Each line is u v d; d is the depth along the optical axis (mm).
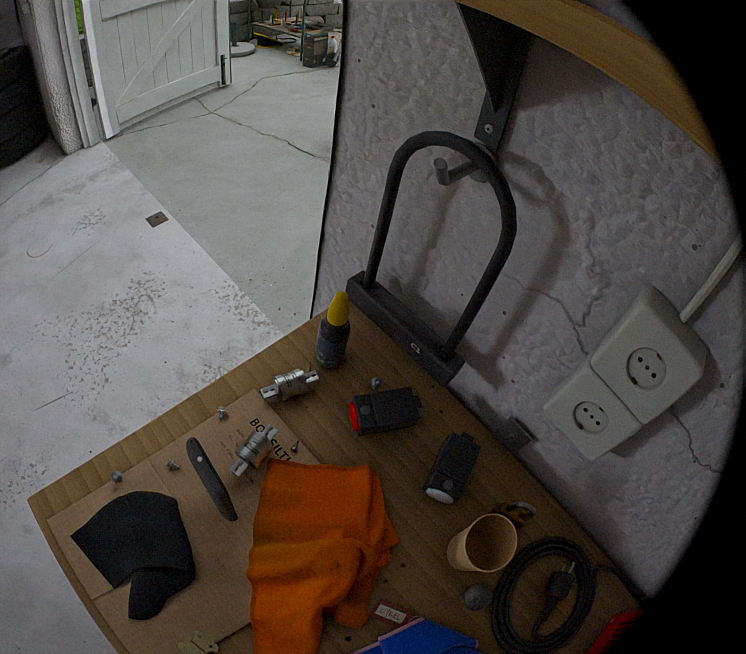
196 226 1897
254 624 329
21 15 1852
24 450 1226
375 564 350
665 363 204
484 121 279
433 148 347
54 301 1621
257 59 3339
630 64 68
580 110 210
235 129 2459
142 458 436
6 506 1091
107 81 2109
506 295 362
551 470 403
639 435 275
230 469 414
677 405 227
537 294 330
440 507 409
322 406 483
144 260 1765
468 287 402
